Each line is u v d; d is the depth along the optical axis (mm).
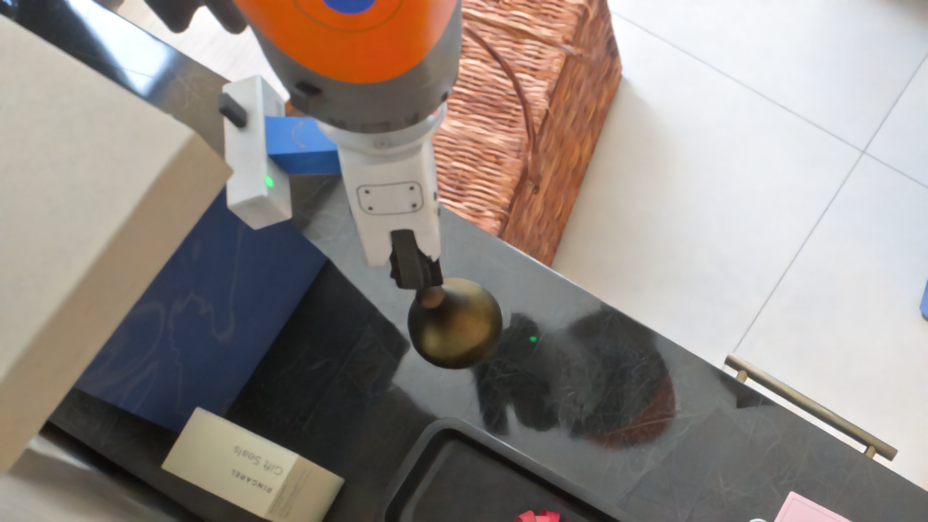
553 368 907
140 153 471
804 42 1955
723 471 890
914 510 883
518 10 1683
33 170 470
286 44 540
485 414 900
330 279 923
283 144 658
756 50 1952
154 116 474
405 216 674
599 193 1904
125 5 1771
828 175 1907
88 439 898
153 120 474
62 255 463
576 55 1641
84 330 477
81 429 900
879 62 1947
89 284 466
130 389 790
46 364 469
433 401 903
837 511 884
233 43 1757
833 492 886
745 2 1970
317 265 917
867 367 1843
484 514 882
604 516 869
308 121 668
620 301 1867
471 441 881
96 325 482
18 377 459
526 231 1712
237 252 817
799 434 895
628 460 892
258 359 905
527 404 902
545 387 904
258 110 661
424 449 871
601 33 1776
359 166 635
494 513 882
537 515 881
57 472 796
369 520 885
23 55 480
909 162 1911
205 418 813
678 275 1875
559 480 864
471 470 889
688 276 1875
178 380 831
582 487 864
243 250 822
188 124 950
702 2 1970
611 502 886
